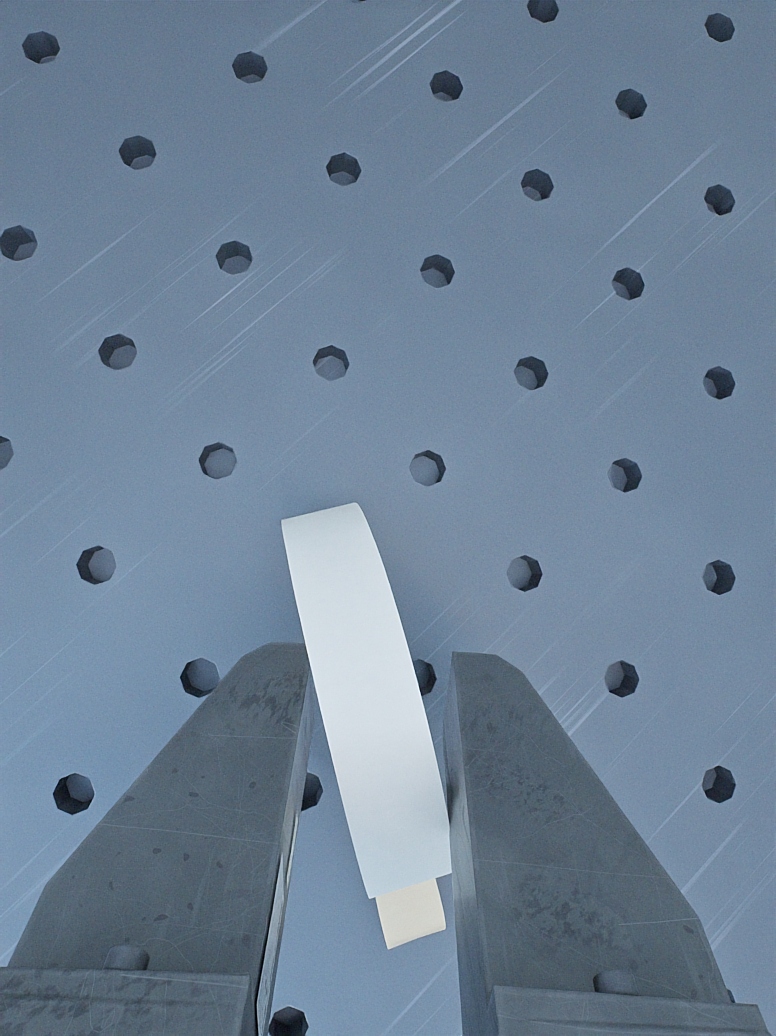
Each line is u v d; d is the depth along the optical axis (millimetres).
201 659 235
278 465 233
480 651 234
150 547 226
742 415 254
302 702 137
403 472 238
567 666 237
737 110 267
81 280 232
